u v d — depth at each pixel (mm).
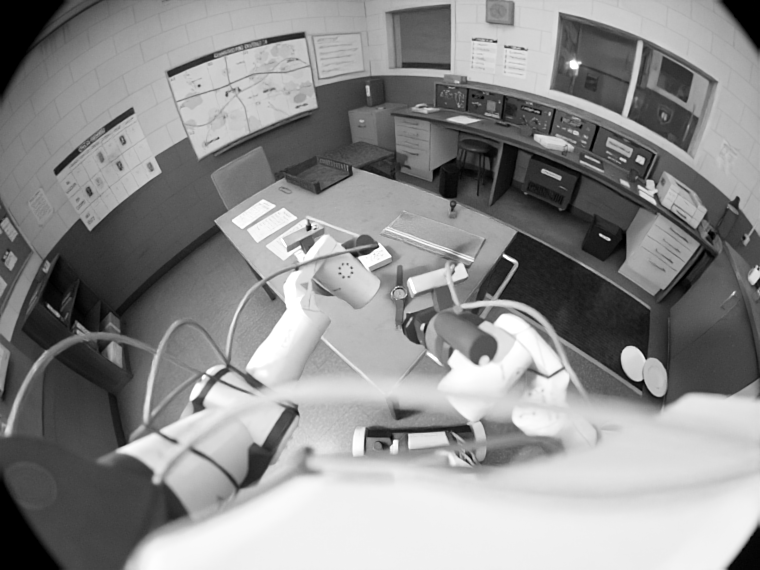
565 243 1940
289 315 327
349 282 376
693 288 1017
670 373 972
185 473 104
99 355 966
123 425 1000
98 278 1338
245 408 74
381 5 1766
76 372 782
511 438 110
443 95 2133
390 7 1746
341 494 53
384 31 2043
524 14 1147
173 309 1699
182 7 678
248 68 1583
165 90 1131
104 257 1342
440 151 2462
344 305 739
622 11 545
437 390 55
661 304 1430
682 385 791
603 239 1653
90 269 1233
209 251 2155
